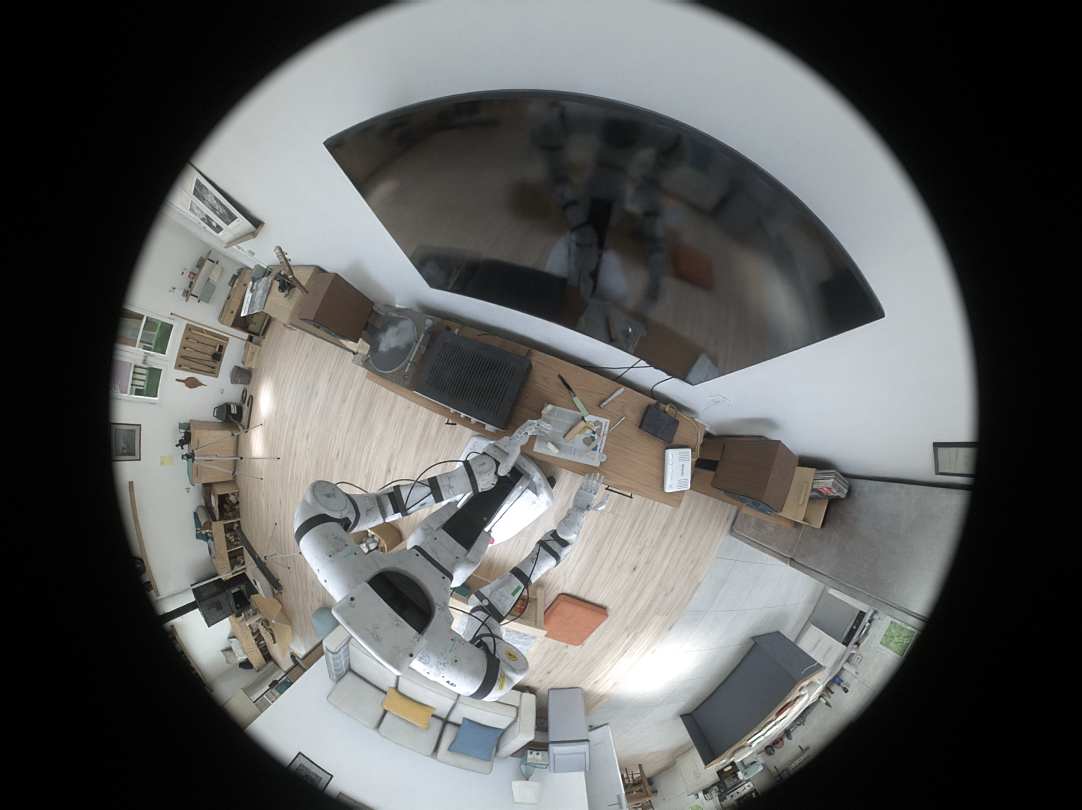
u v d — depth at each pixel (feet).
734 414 2.750
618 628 4.333
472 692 0.567
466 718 2.612
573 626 3.988
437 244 1.320
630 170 0.498
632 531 4.614
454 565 1.430
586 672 4.144
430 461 4.760
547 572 4.531
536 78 0.292
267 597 3.234
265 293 2.468
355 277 2.969
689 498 4.668
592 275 1.226
